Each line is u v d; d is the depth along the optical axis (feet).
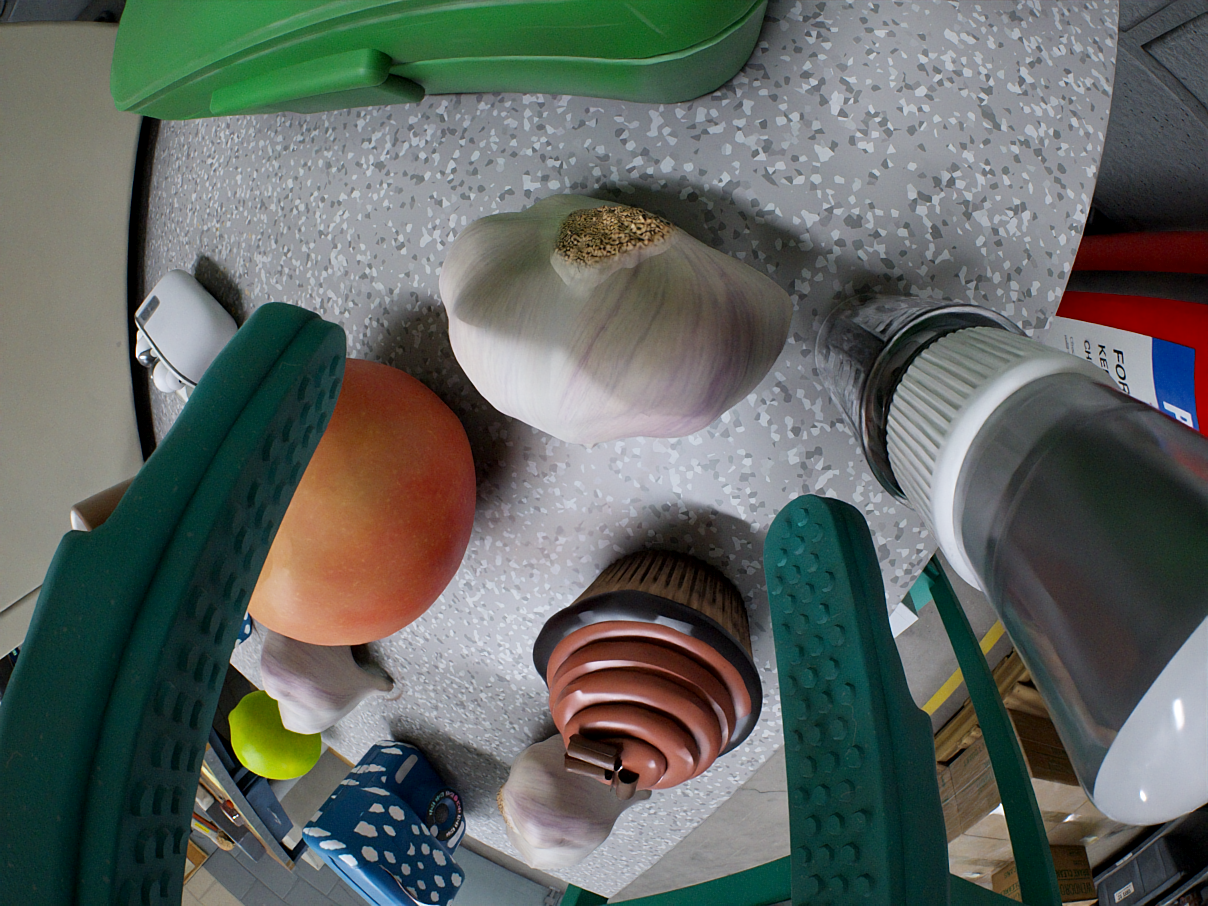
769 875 0.786
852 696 0.176
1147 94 0.304
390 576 0.345
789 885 0.720
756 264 0.358
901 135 0.280
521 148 0.373
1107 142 0.522
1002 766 1.374
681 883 6.302
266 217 0.480
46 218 0.348
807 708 0.196
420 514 0.358
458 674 0.670
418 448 0.361
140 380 0.734
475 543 0.556
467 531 0.437
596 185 0.370
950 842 2.838
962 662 2.005
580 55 0.206
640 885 6.707
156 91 0.210
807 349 0.371
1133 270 0.547
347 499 0.312
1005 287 0.295
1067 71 0.192
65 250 0.415
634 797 0.609
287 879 6.020
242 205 0.485
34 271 0.367
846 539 0.220
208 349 0.507
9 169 0.229
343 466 0.313
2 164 0.211
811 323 0.362
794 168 0.319
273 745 0.783
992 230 0.282
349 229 0.452
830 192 0.318
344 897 6.251
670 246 0.251
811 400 0.386
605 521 0.490
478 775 0.788
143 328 0.472
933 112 0.262
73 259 0.440
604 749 0.317
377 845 0.575
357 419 0.330
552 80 0.276
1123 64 0.294
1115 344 0.634
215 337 0.509
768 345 0.263
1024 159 0.247
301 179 0.445
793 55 0.279
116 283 0.554
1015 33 0.198
